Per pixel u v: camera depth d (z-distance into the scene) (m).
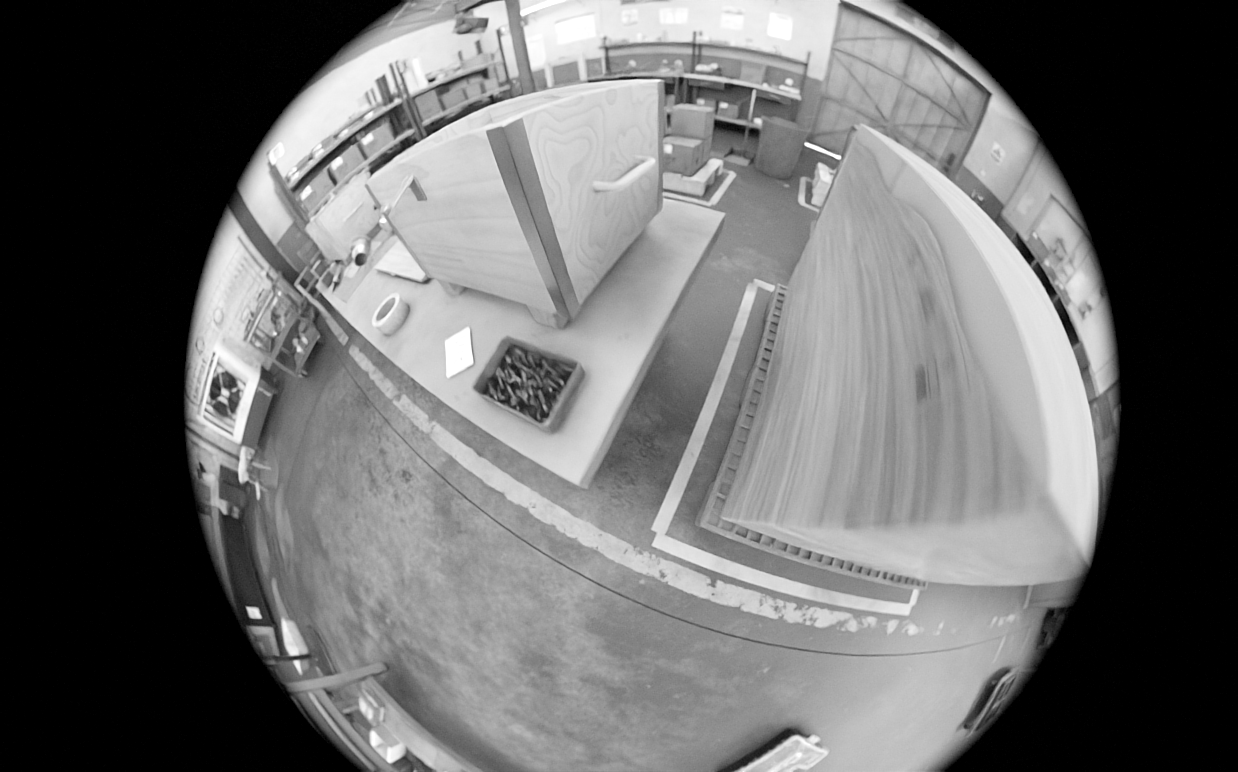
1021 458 0.052
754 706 0.572
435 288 0.526
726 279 1.302
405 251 0.591
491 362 0.403
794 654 0.657
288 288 1.117
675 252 0.530
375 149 0.947
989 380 0.089
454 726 0.430
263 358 1.162
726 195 1.685
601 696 0.615
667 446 0.982
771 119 1.556
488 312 0.479
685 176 1.609
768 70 1.703
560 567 0.817
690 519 0.882
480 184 0.202
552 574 0.806
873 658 0.582
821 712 0.505
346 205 0.507
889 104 1.290
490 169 0.182
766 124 1.468
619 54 1.994
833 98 1.742
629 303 0.474
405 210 0.268
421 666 0.563
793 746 0.399
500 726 0.491
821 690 0.562
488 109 0.330
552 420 0.362
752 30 1.152
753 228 1.504
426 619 0.676
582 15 1.218
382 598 0.673
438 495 0.898
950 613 0.566
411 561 0.774
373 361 1.178
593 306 0.473
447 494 0.902
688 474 0.941
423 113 1.135
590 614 0.753
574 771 0.405
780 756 0.380
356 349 1.234
